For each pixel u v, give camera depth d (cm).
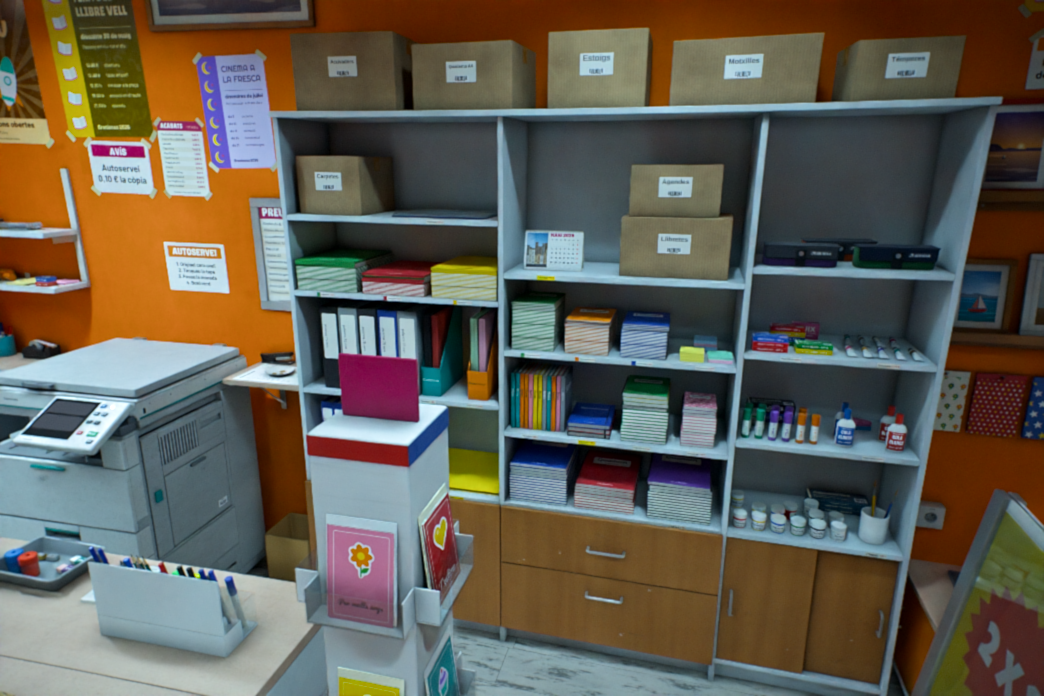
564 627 254.3
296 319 249.6
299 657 143.2
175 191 288.9
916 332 219.5
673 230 211.2
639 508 244.4
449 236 261.3
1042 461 232.8
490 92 212.1
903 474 221.9
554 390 236.0
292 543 293.2
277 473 316.6
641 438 231.1
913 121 213.2
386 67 218.7
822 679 235.6
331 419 102.6
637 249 215.9
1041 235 215.2
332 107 226.2
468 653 259.5
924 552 251.0
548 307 226.5
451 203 257.6
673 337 250.1
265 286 289.2
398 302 260.2
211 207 286.8
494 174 250.4
